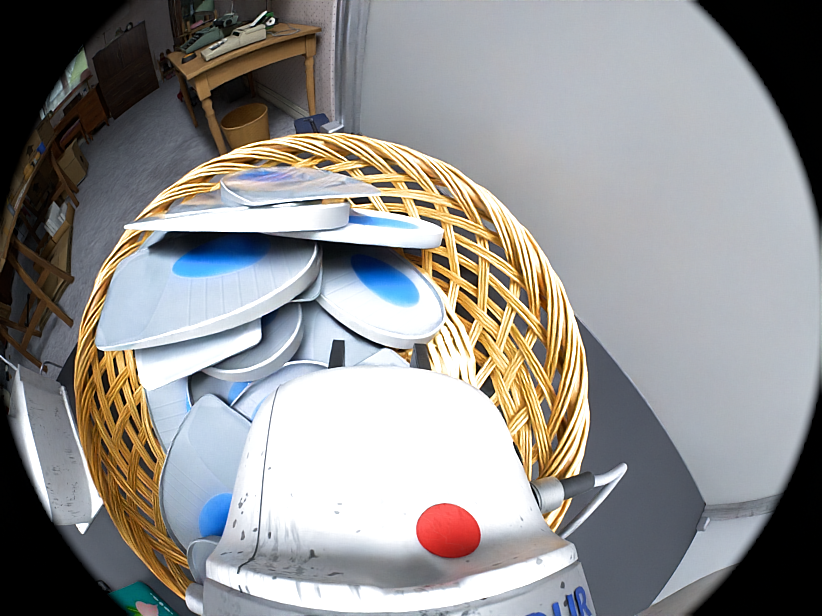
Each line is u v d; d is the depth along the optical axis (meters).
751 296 0.074
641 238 0.133
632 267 0.151
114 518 0.053
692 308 0.122
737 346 0.094
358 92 0.218
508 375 0.157
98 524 0.065
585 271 0.186
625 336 0.187
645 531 0.143
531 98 0.129
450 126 0.189
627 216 0.133
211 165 0.144
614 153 0.115
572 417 0.113
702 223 0.091
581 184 0.146
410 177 0.173
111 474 0.073
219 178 1.192
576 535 0.145
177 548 0.075
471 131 0.180
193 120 1.296
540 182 0.169
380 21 0.143
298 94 1.251
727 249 0.082
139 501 0.079
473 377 0.168
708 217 0.085
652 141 0.091
